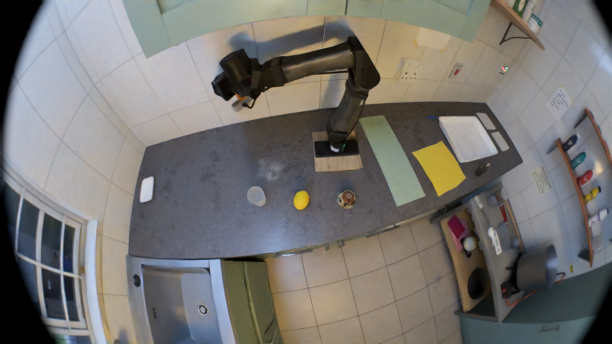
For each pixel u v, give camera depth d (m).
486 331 0.589
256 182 0.690
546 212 0.575
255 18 0.238
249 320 0.623
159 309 0.441
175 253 0.514
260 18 0.240
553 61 0.347
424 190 0.695
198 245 0.545
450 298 1.098
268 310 0.910
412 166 0.753
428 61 0.734
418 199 0.675
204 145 0.770
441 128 0.876
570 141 0.328
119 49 0.307
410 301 1.133
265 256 1.119
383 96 0.914
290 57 0.407
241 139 0.792
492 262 0.742
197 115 0.731
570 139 0.327
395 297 1.164
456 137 0.859
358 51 0.356
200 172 0.698
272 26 0.503
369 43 0.629
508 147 0.867
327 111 0.896
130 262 0.447
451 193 0.689
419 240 1.412
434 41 0.628
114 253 0.375
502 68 0.739
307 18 0.504
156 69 0.464
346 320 1.078
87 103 0.302
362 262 1.329
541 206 0.631
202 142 0.778
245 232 0.590
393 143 0.801
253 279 0.861
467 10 0.243
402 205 0.662
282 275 1.256
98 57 0.261
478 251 1.170
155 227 0.551
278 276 1.250
